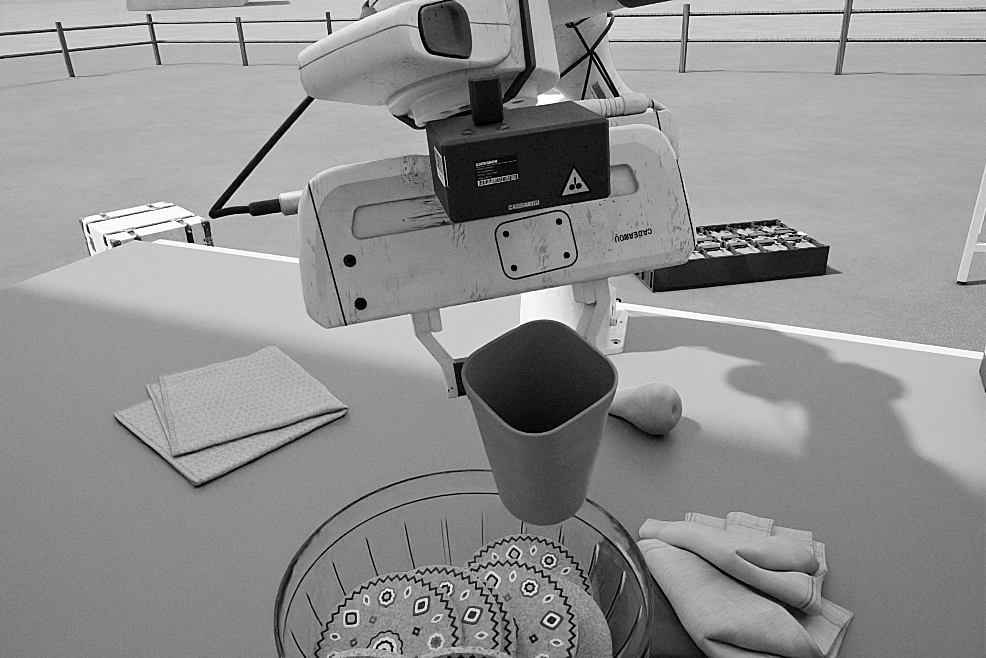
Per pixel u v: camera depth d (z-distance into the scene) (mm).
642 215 372
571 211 366
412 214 356
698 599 630
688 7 11942
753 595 644
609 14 950
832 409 995
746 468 882
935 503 813
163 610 709
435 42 298
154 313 1374
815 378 1072
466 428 982
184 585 738
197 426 981
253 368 1126
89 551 788
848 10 11012
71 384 1132
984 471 862
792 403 1012
